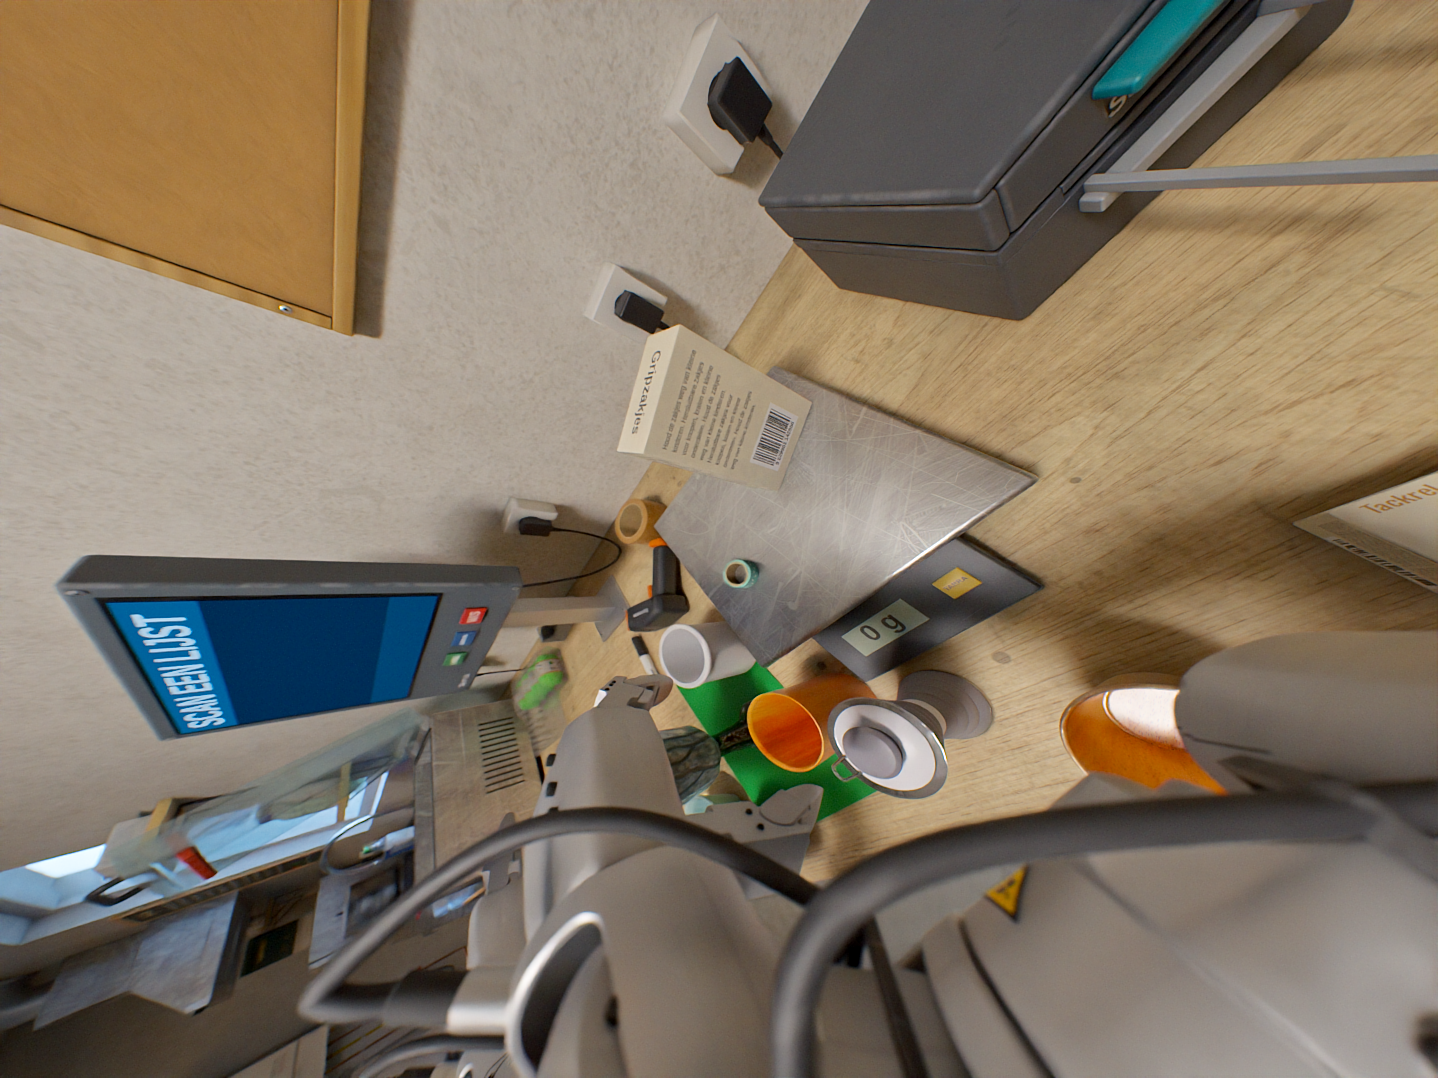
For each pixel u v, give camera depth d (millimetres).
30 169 251
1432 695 60
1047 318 289
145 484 423
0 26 215
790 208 310
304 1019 2430
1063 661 265
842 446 347
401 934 2453
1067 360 278
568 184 365
